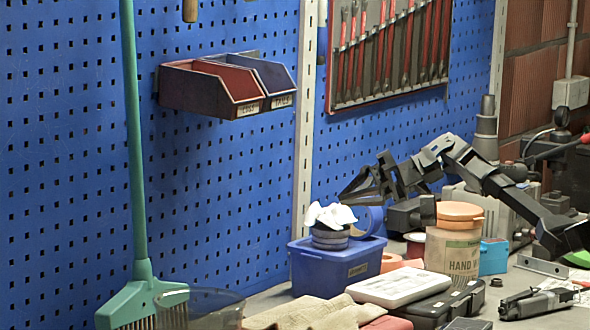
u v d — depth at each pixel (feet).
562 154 13.866
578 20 16.392
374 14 12.068
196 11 9.655
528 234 12.910
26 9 8.580
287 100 10.095
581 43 16.584
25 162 8.789
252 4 10.552
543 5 15.477
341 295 10.396
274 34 11.145
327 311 10.210
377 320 10.234
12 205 8.756
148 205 9.895
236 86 9.884
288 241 11.527
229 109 9.558
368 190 9.293
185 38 9.936
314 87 11.394
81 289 9.439
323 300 10.497
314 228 11.046
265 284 11.342
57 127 8.981
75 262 9.342
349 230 11.107
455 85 13.621
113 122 9.432
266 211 11.177
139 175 9.297
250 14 10.551
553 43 15.894
